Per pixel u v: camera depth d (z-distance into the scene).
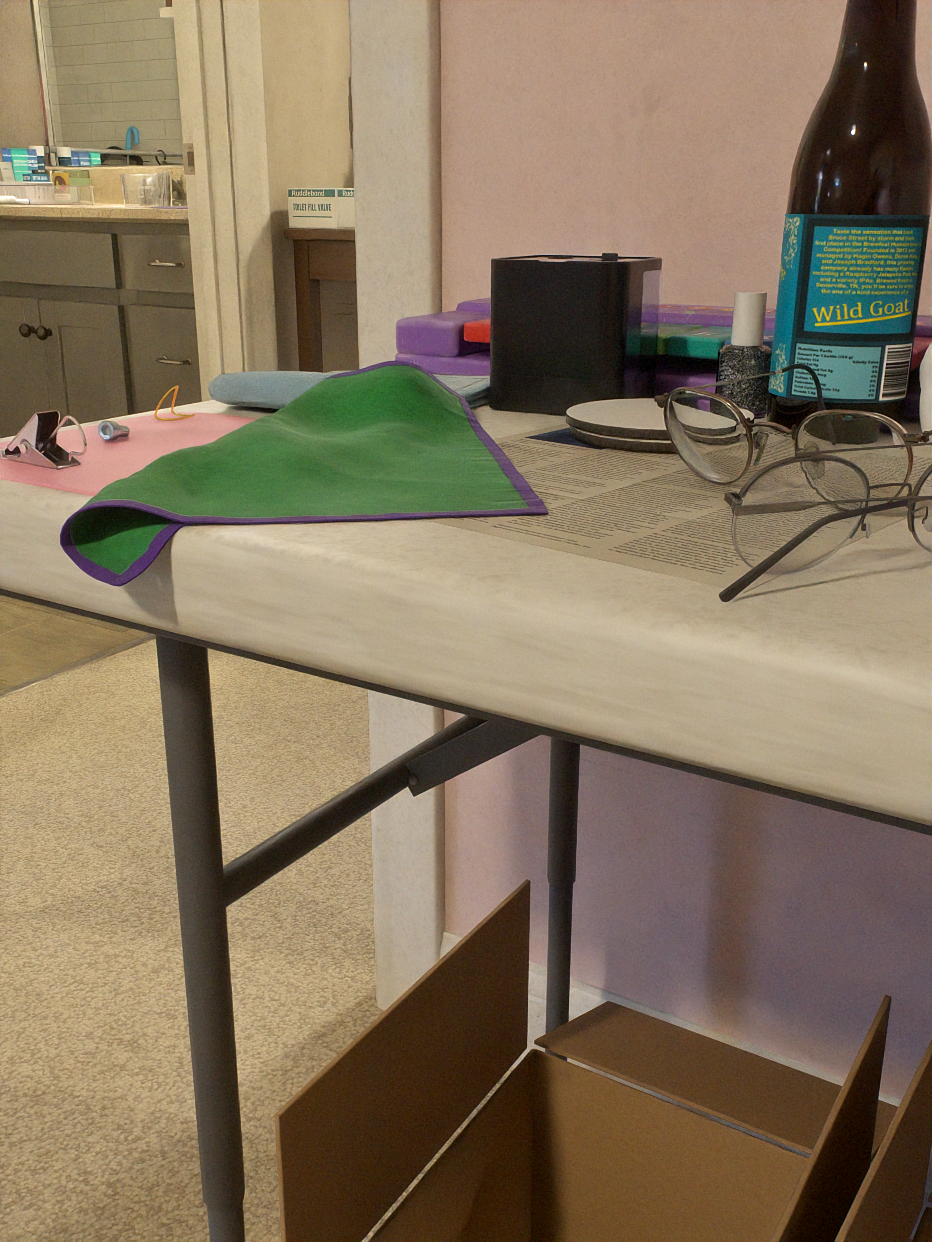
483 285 1.055
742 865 1.075
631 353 0.709
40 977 1.423
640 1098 0.910
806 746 0.349
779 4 0.866
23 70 3.546
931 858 0.979
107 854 1.687
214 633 0.471
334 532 0.465
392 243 1.079
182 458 0.534
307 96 2.536
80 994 1.392
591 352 0.696
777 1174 0.864
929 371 0.613
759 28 0.877
